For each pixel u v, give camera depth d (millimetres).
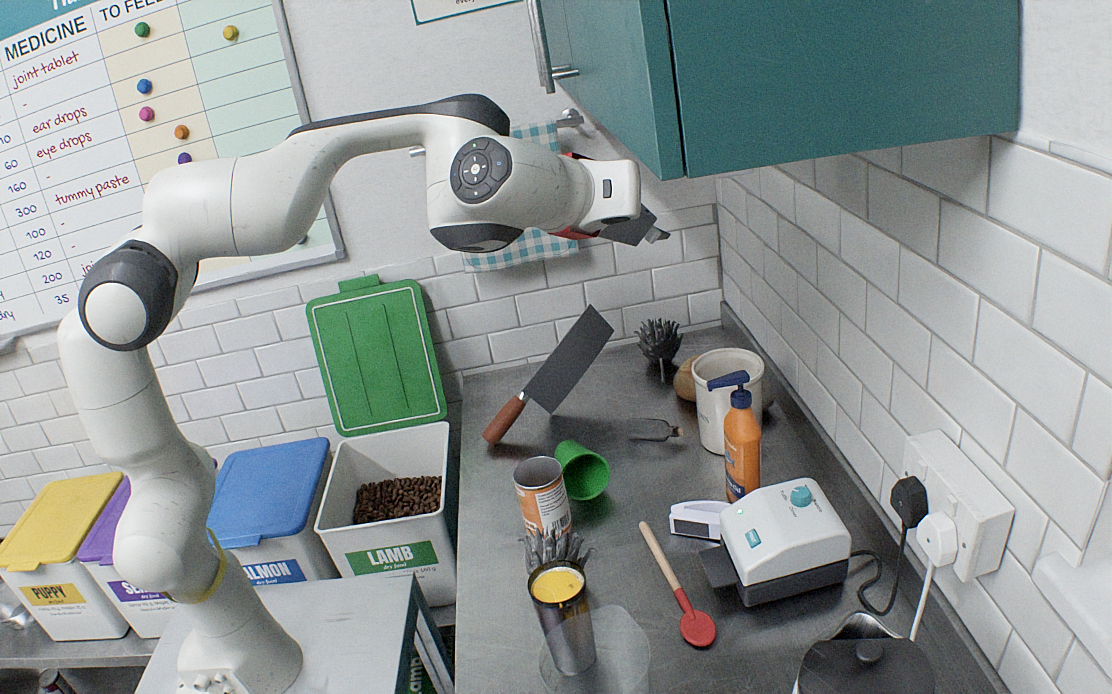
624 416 1312
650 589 919
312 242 1385
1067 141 437
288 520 1222
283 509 1254
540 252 1399
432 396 1467
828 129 473
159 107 1230
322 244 1390
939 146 608
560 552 912
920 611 672
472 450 1293
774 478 1076
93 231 1315
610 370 1476
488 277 1469
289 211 690
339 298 1416
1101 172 405
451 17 1245
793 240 1056
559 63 1044
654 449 1204
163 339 1448
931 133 480
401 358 1448
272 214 682
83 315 619
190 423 1545
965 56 456
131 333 636
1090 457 459
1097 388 444
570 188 726
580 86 835
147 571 719
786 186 1040
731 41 441
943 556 603
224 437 1570
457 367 1551
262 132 1280
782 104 462
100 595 1262
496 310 1502
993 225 550
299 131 717
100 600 1260
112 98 1208
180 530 764
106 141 1242
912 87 464
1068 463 489
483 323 1512
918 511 657
